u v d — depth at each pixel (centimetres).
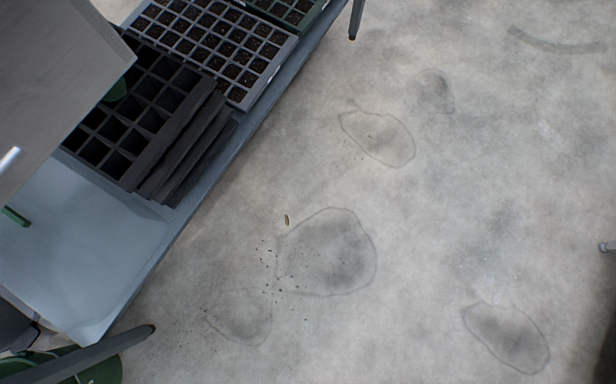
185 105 57.4
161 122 61.5
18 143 27.1
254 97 78.2
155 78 59.1
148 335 85.6
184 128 62.7
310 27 91.6
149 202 76.9
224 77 80.0
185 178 72.3
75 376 67.0
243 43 83.0
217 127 69.3
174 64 61.6
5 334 80.8
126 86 62.4
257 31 84.4
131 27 84.7
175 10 86.7
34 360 64.0
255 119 83.2
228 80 79.7
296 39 83.2
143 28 85.0
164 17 86.0
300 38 90.5
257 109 84.0
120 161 57.3
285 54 81.8
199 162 73.4
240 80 80.1
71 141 57.9
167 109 61.2
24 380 48.2
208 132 69.0
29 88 25.6
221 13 86.3
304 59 89.4
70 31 26.1
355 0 99.7
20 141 27.2
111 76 31.9
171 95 60.4
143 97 57.9
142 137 59.1
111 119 57.2
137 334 79.5
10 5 21.7
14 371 73.0
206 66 81.0
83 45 27.6
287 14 85.6
